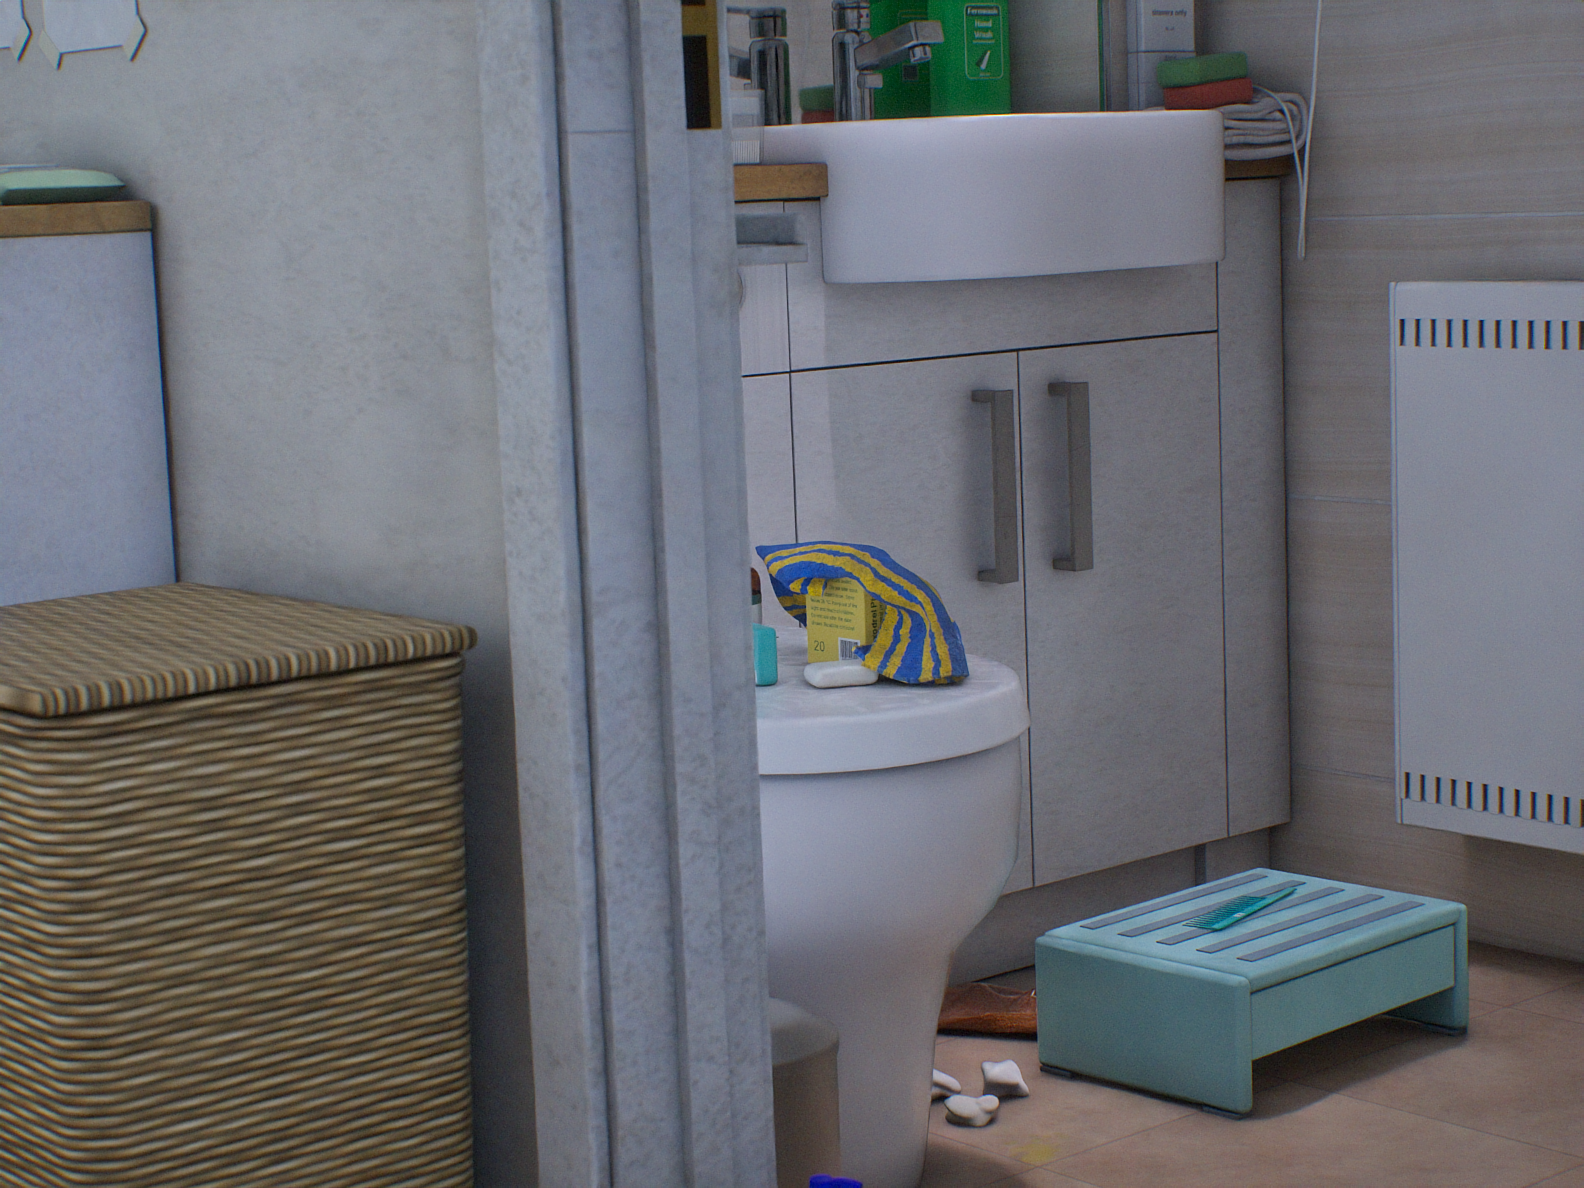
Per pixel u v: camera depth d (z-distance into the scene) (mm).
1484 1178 2506
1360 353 3279
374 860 1875
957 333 3031
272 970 1834
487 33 1829
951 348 3027
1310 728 3399
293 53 2033
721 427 1900
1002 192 2851
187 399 2205
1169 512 3258
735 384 1915
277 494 2121
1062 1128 2681
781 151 2929
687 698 1885
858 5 3184
